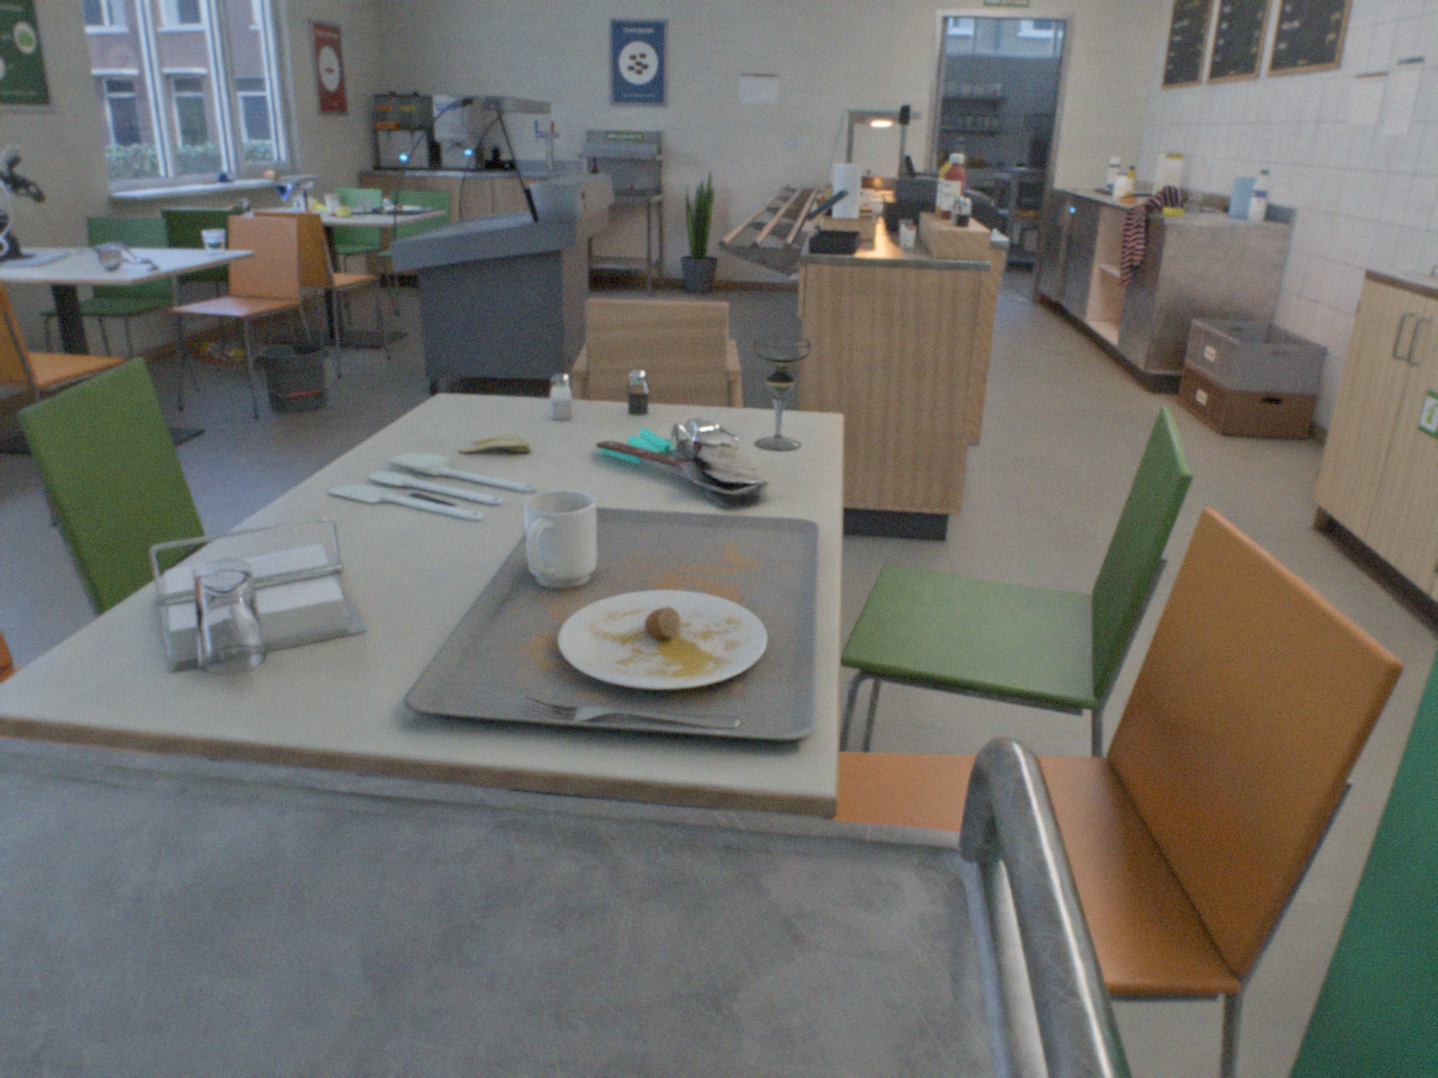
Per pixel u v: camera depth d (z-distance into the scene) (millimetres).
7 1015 400
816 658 1032
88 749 563
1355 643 910
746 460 1639
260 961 434
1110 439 4483
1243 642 1088
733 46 7678
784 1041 404
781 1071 391
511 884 486
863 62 7619
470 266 4641
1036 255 8087
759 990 429
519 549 1235
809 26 7567
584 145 7762
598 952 447
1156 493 1489
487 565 1228
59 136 4684
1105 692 1494
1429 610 2849
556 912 469
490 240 4434
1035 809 401
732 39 7661
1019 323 7206
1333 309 4482
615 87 7874
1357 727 889
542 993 424
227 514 3384
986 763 449
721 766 854
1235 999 1007
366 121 7810
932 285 2976
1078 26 7357
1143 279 5363
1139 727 1281
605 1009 417
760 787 829
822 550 1297
